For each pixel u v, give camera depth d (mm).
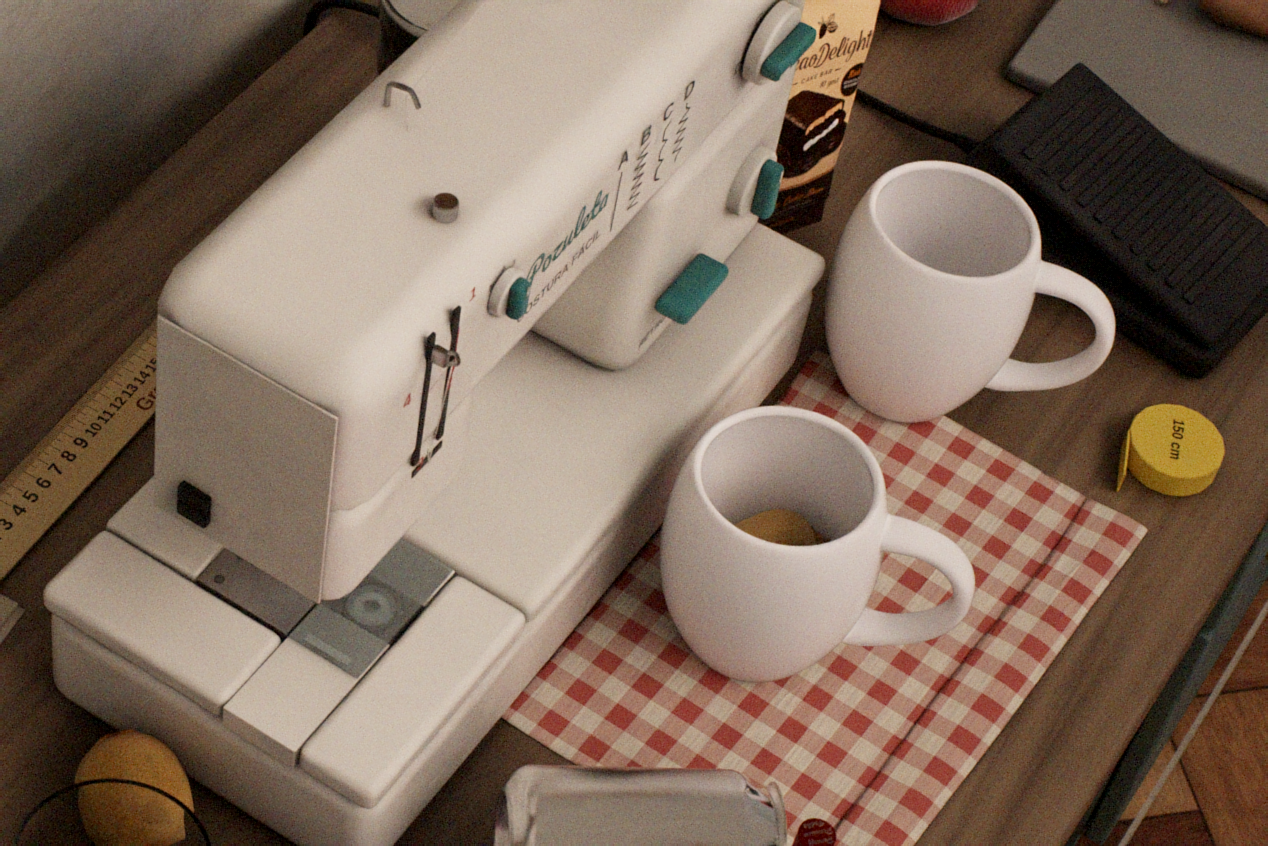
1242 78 1528
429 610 1177
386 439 1030
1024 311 1304
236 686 1149
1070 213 1391
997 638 1280
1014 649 1274
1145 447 1344
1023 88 1529
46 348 1374
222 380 1028
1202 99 1515
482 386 1258
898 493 1337
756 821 1140
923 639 1228
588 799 1139
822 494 1258
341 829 1147
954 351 1299
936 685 1264
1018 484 1343
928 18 1538
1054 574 1306
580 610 1249
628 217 1146
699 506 1188
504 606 1179
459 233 1042
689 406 1256
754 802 1145
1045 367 1346
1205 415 1379
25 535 1295
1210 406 1383
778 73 1163
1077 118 1424
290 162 1072
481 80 1096
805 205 1428
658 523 1292
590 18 1122
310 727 1138
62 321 1386
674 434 1246
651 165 1138
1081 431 1369
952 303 1281
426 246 1036
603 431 1244
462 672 1156
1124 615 1296
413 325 1017
